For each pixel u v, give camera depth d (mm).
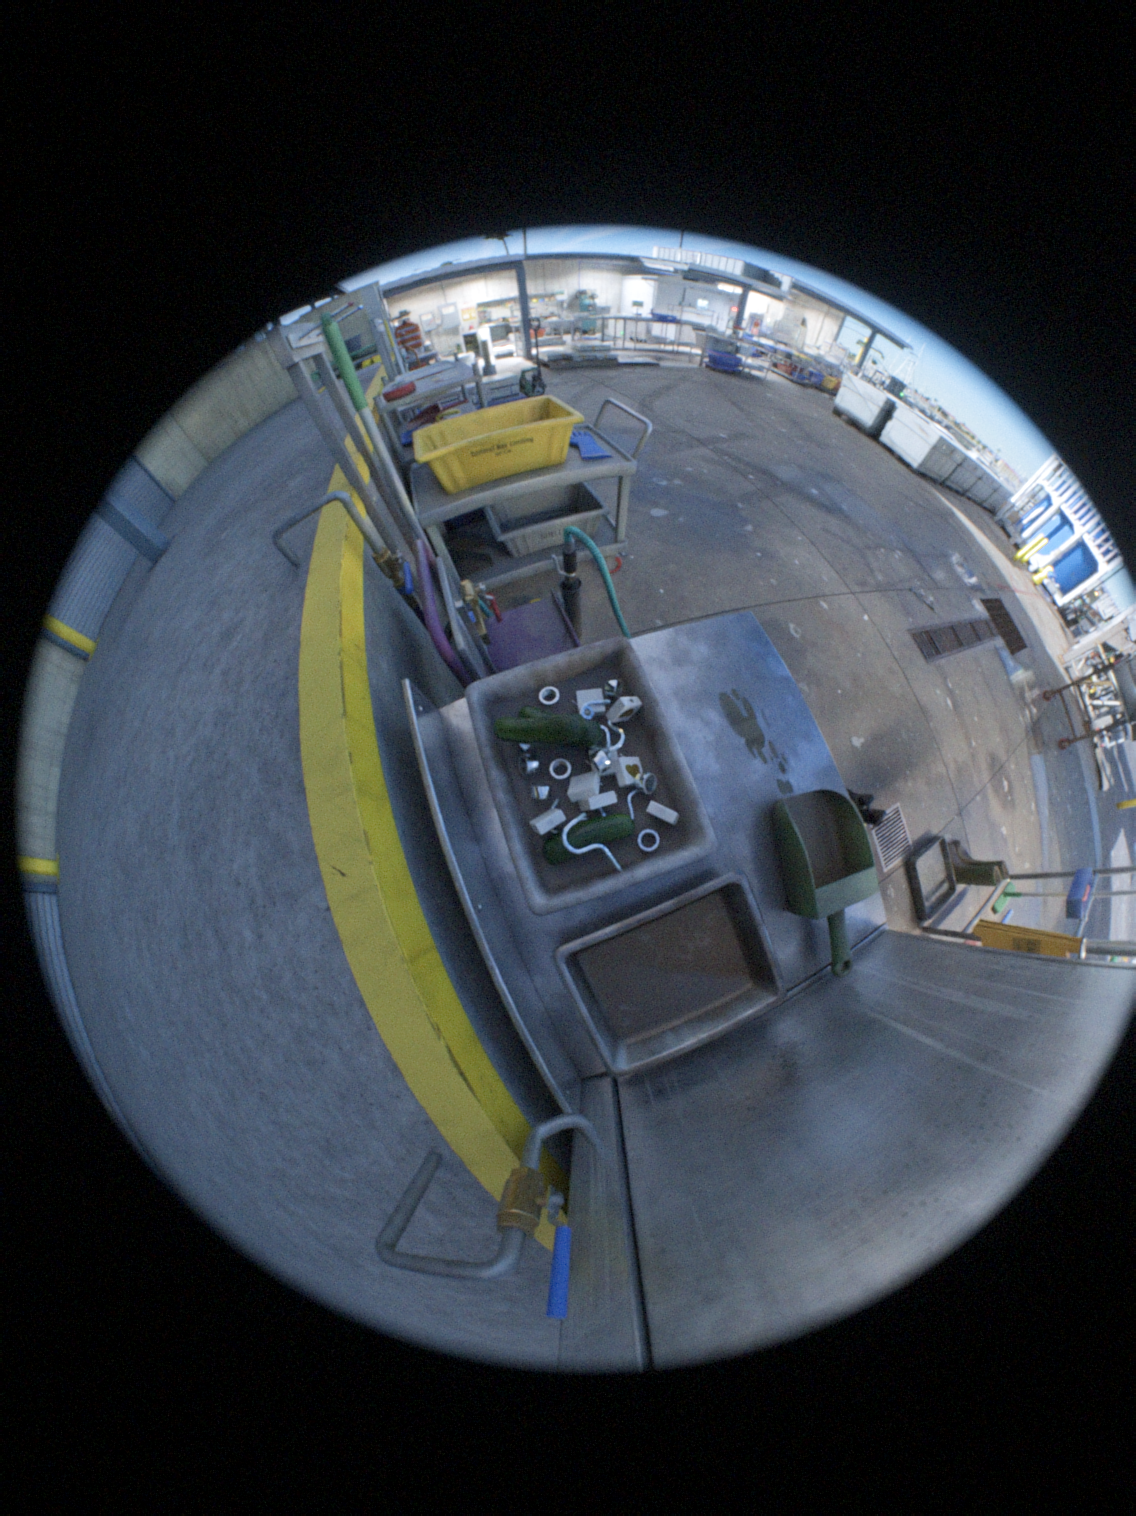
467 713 613
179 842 345
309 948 330
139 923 306
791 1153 207
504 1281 200
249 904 335
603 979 534
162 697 401
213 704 391
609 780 575
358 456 523
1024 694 1707
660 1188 226
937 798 1497
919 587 1817
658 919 549
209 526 561
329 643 396
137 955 289
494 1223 251
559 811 515
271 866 346
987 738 1585
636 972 536
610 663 599
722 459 2003
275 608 423
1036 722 1657
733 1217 152
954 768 1533
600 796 517
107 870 317
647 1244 146
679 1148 286
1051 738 1642
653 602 1658
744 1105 322
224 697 392
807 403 2779
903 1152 122
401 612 756
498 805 510
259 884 341
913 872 1372
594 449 975
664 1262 117
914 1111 159
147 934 304
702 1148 273
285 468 582
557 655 552
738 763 601
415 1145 282
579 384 2428
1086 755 1661
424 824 549
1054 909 1319
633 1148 311
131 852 334
